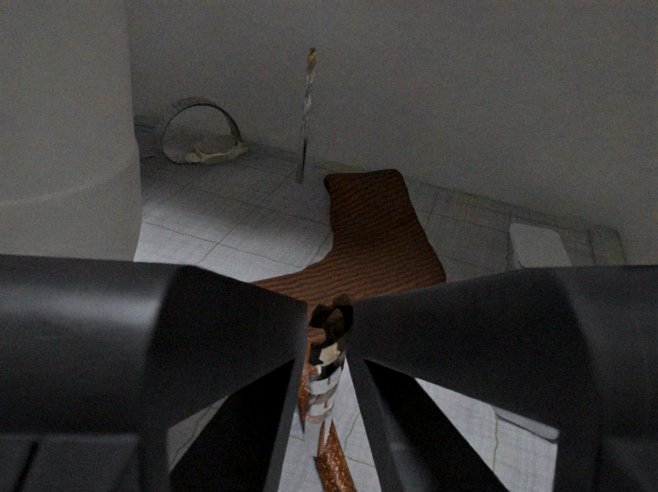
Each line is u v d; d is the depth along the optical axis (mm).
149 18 464
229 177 411
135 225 181
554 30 372
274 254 327
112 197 162
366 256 329
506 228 394
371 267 319
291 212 375
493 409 238
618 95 378
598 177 408
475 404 241
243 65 457
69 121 141
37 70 129
